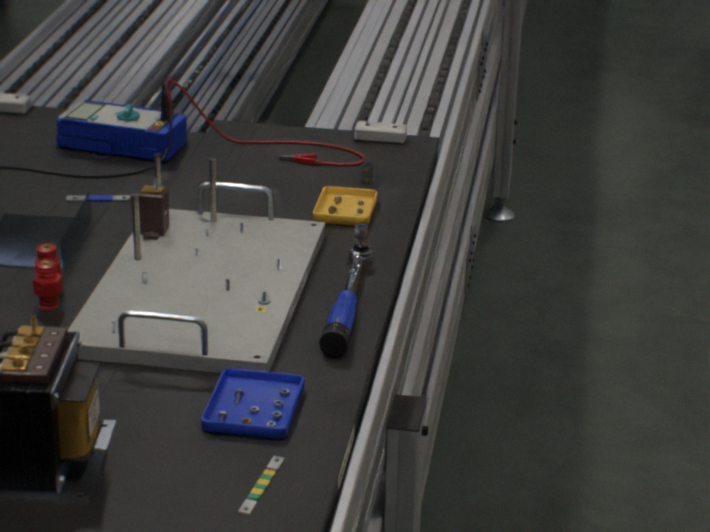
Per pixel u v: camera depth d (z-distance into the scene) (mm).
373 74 2977
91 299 2038
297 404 1850
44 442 1662
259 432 1790
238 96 4057
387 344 2027
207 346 1912
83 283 2120
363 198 2377
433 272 2693
